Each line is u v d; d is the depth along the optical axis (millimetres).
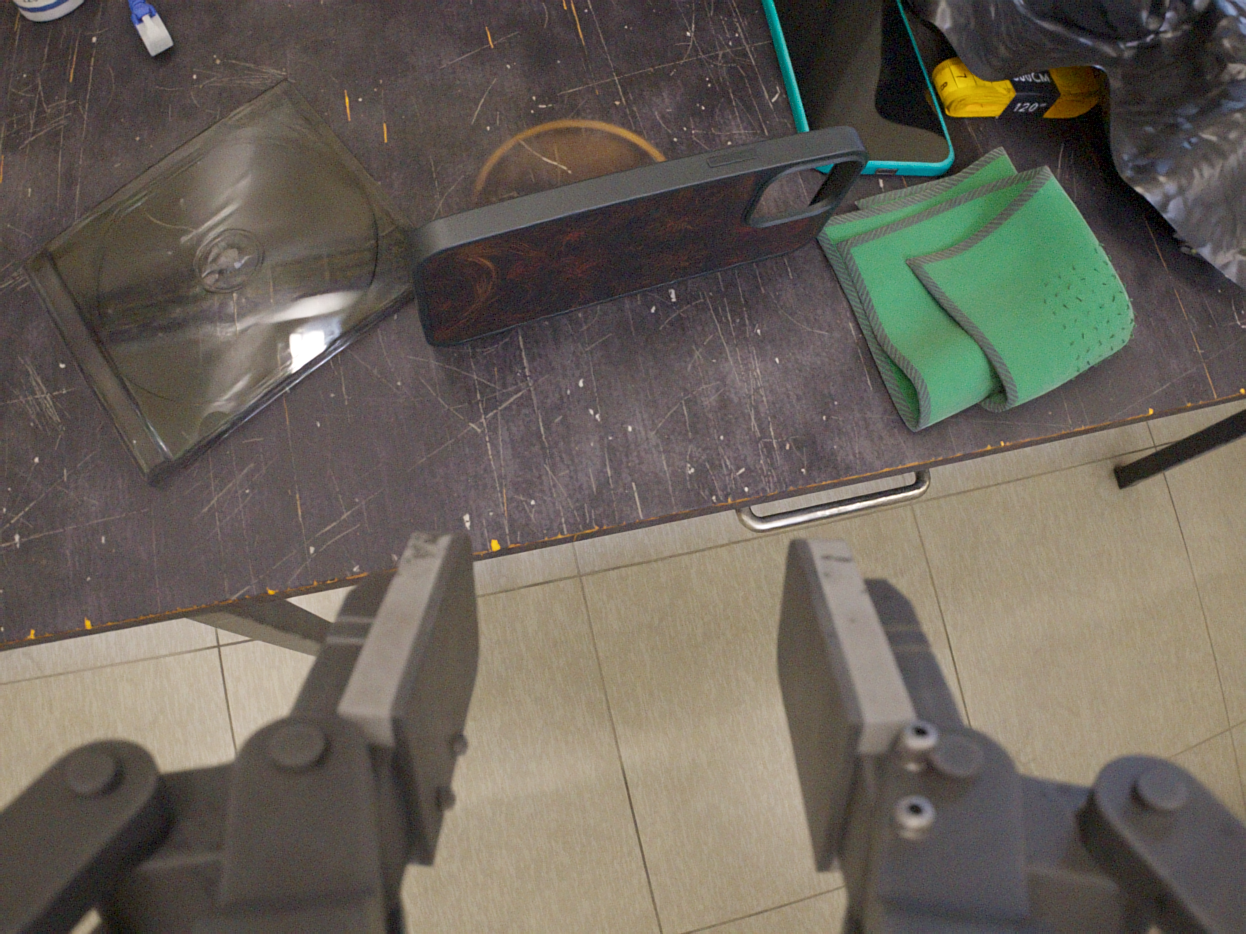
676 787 1024
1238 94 357
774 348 354
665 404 342
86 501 304
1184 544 1194
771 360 352
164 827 68
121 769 68
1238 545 1207
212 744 968
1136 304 386
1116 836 64
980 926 52
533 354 341
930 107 389
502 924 958
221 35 365
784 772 1043
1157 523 1196
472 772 1000
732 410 345
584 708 1035
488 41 378
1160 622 1156
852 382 354
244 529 310
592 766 1019
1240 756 1119
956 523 1153
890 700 82
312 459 320
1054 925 68
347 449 322
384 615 93
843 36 394
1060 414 364
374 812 71
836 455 345
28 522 299
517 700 1028
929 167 379
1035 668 1115
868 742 80
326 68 365
